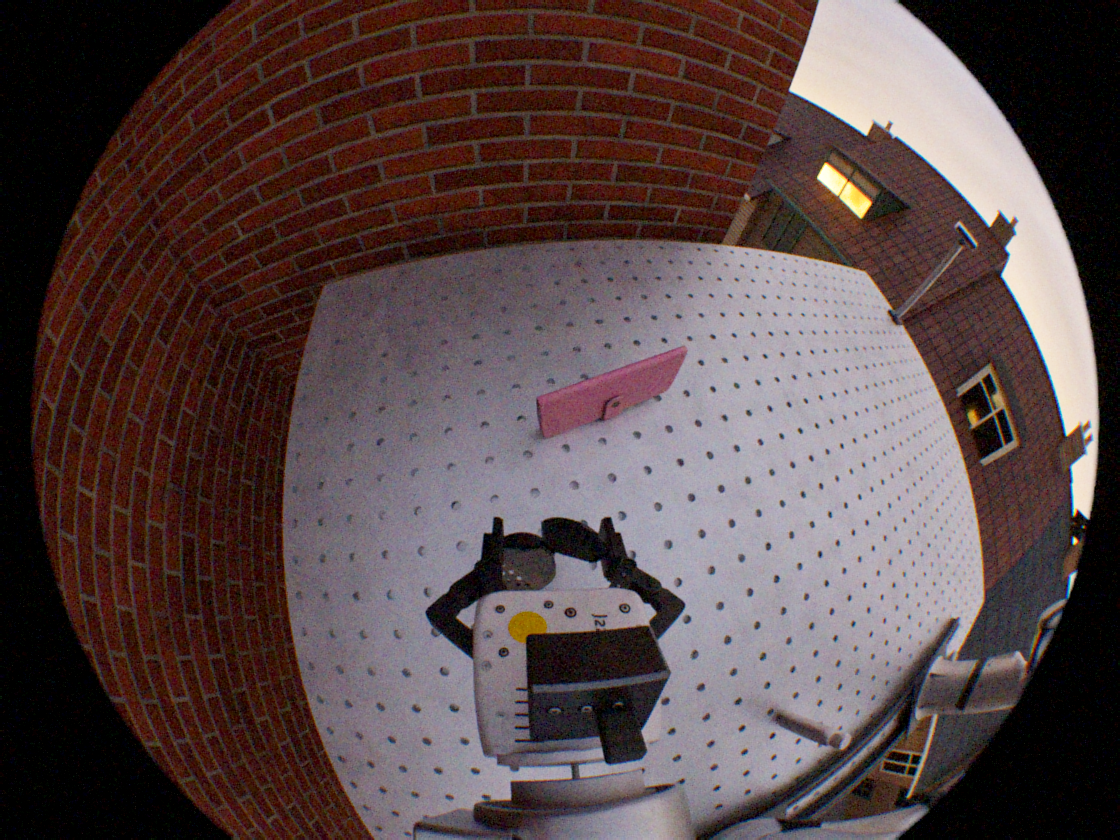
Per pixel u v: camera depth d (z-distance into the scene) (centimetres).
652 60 39.4
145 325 31.0
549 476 41.7
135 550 22.1
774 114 48.6
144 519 28.0
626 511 40.4
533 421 44.7
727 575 37.4
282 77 20.8
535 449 43.0
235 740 22.3
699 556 38.4
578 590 17.9
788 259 70.9
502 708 11.2
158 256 30.2
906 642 30.1
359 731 24.0
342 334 48.8
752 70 37.8
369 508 37.6
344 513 36.9
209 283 53.3
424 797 20.5
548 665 7.8
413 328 50.1
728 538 39.6
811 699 28.4
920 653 28.0
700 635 33.9
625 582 19.3
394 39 25.8
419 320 50.8
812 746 23.9
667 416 46.6
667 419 46.4
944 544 38.8
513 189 67.6
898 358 61.5
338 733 23.0
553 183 68.1
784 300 62.1
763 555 38.7
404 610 32.8
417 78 36.1
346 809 37.7
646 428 45.5
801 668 31.0
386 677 28.6
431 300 52.9
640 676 7.4
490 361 48.3
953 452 50.5
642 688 7.4
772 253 70.7
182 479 45.2
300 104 29.4
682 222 84.5
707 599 36.0
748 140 57.7
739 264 65.6
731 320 56.7
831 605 35.1
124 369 24.8
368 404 43.8
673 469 43.3
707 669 31.9
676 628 34.3
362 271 76.4
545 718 7.4
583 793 7.2
